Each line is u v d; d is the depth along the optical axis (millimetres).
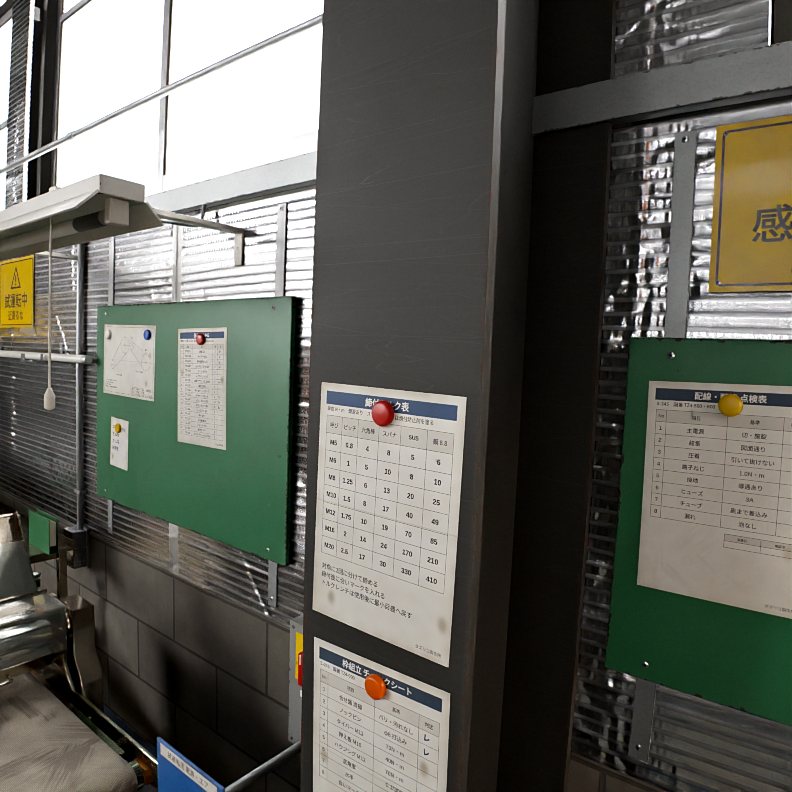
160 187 1765
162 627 1730
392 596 703
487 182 608
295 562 1359
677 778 859
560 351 937
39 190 2300
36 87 2444
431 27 643
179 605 1667
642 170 866
